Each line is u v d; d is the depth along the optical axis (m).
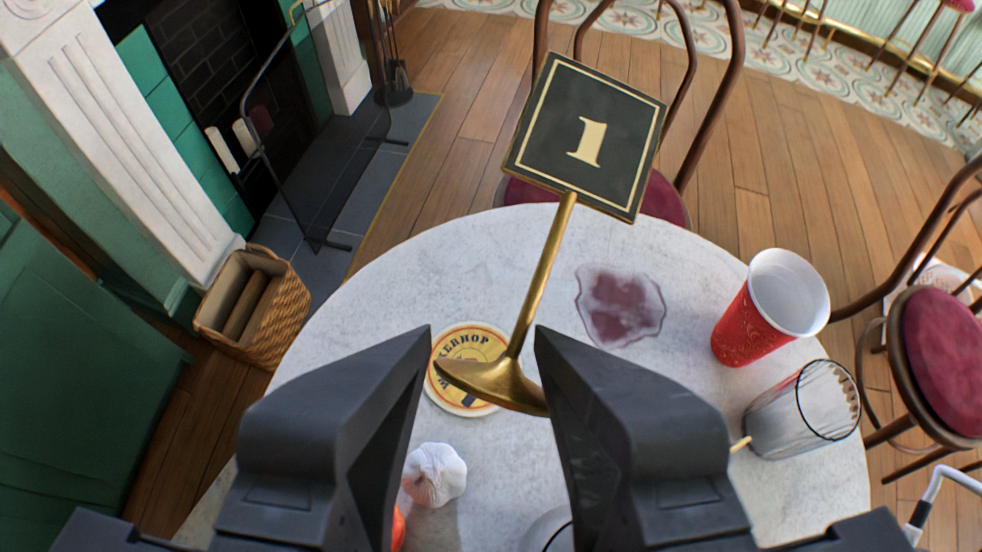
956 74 1.982
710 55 1.998
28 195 0.689
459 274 0.442
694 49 0.717
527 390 0.132
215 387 1.107
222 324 1.137
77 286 0.696
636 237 0.467
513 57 1.906
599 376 0.095
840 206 1.479
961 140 1.832
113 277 1.023
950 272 0.910
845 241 1.388
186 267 1.031
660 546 0.058
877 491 0.926
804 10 2.005
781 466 0.337
